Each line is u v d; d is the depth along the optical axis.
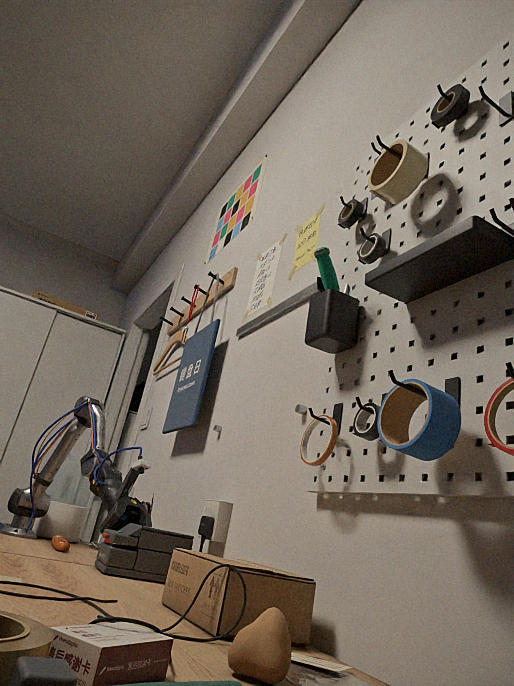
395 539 0.663
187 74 2.102
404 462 0.667
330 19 1.552
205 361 1.434
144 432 1.982
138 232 3.339
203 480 1.297
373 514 0.714
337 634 0.696
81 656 0.369
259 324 1.308
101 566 1.058
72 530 1.652
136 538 1.073
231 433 1.243
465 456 0.585
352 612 0.686
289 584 0.696
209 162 2.259
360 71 1.305
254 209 1.703
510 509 0.536
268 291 1.344
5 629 0.300
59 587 0.774
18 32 2.067
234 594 0.654
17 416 2.751
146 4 1.849
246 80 1.880
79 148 2.669
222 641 0.625
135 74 2.152
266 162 1.767
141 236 3.115
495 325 0.612
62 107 2.414
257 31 1.865
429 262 0.659
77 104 2.377
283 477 0.960
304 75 1.726
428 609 0.583
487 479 0.549
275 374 1.140
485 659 0.506
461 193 0.752
